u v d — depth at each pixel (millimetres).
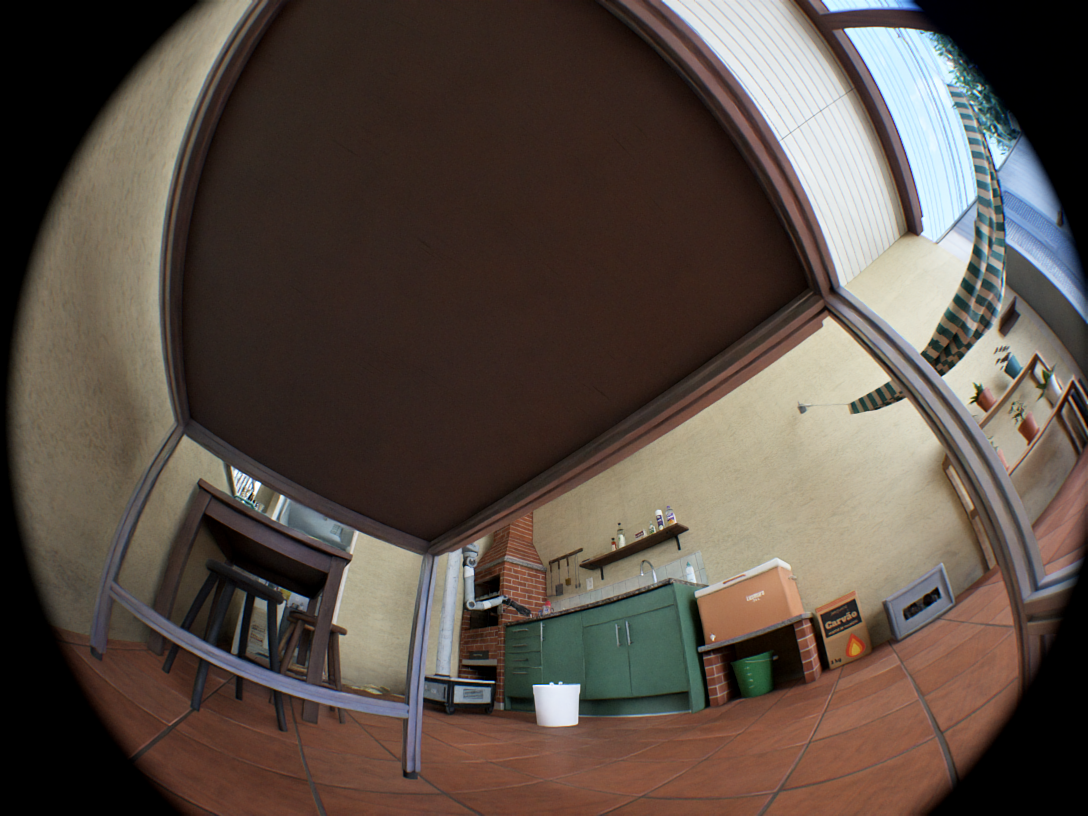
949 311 686
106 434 232
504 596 2877
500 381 494
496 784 473
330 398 503
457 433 574
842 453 1820
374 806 232
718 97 193
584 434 584
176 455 597
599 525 3449
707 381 456
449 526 837
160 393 436
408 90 207
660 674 1584
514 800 380
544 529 4133
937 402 183
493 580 3946
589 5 146
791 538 1879
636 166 284
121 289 186
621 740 943
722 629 1571
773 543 1972
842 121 1159
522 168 287
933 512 1077
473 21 156
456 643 3248
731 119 209
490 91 222
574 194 309
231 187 225
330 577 1041
